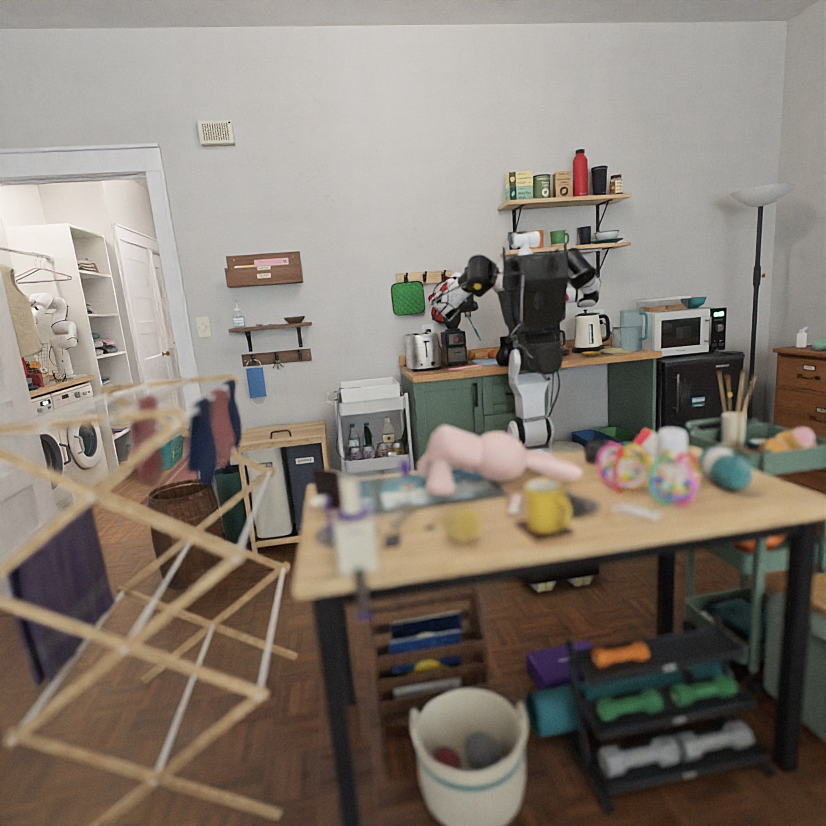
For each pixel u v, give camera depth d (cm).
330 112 280.4
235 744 157.8
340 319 302.2
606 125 303.8
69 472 371.6
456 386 267.4
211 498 256.8
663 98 305.7
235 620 222.5
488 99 291.2
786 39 309.8
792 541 124.1
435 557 108.0
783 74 313.7
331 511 137.2
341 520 102.9
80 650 148.0
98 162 266.9
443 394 268.0
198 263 285.0
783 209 324.4
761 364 349.6
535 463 139.5
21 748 163.0
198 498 249.0
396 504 136.5
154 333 544.3
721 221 325.8
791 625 127.1
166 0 239.6
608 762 131.0
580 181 295.1
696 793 131.1
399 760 147.6
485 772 120.2
